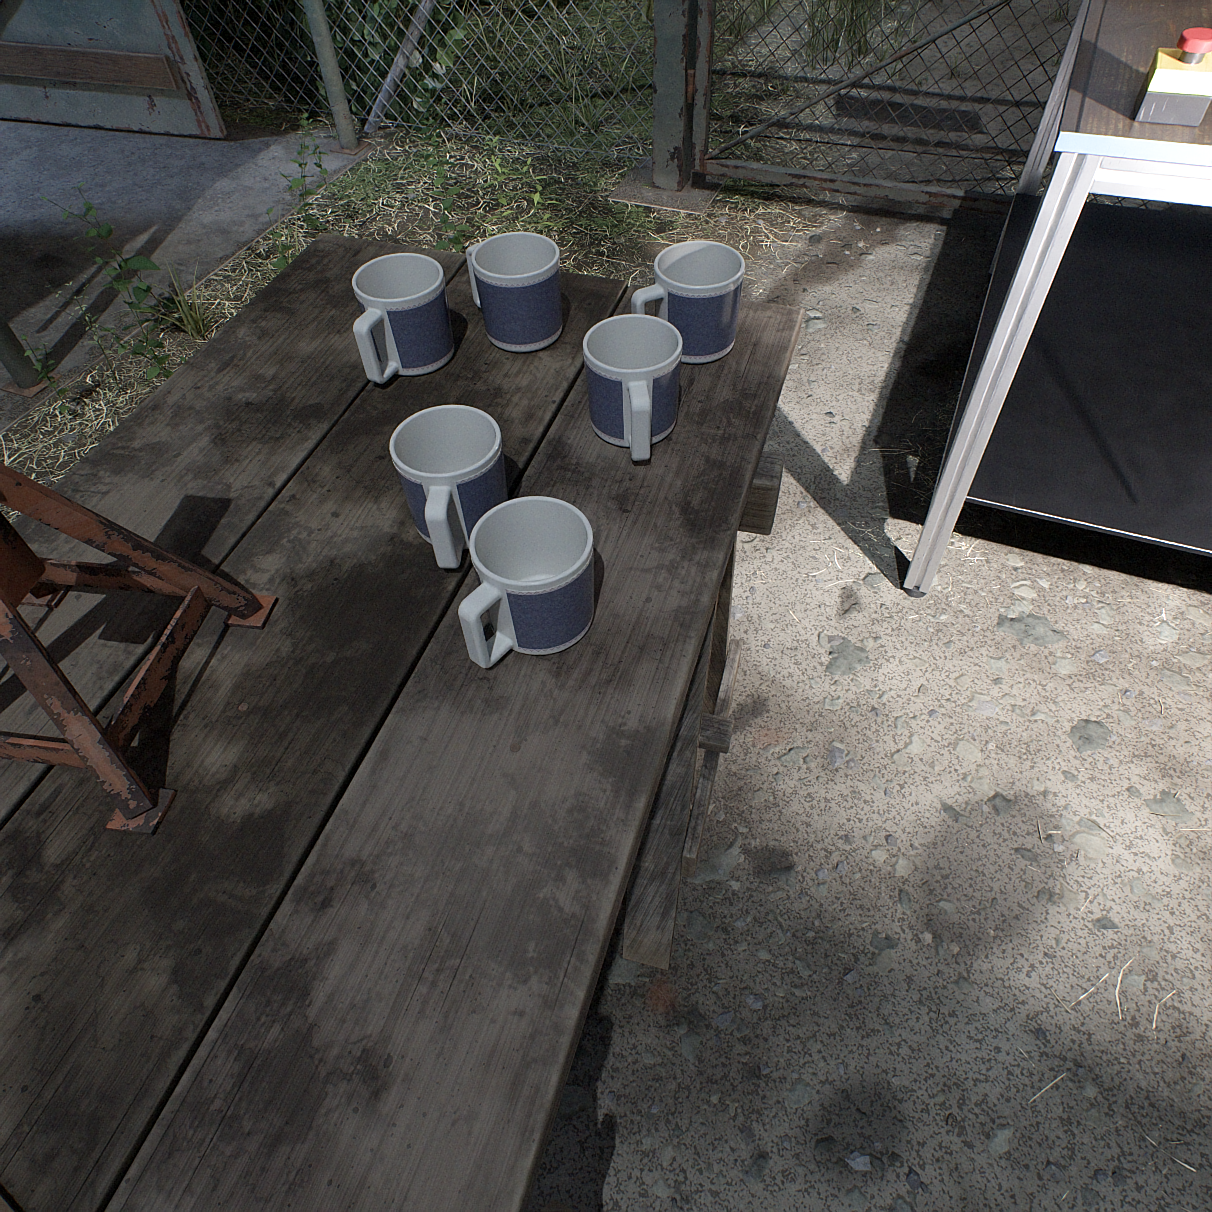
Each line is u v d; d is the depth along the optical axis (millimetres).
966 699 1546
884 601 1695
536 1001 477
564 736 583
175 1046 470
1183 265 1987
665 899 1167
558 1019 470
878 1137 1129
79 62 3014
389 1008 477
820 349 2238
